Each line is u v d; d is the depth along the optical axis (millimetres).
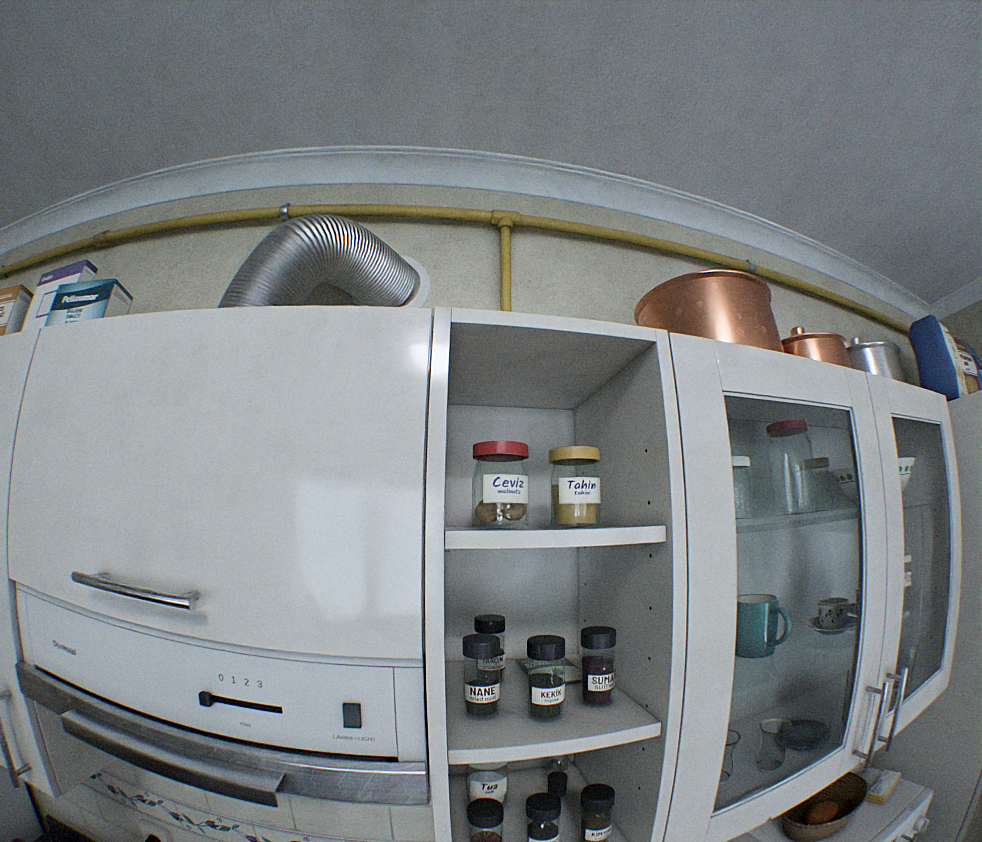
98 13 201
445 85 627
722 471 437
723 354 473
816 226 916
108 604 291
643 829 349
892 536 477
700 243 948
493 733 378
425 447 408
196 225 696
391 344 404
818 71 440
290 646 326
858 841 339
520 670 583
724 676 386
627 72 578
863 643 428
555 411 753
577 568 697
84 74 304
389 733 333
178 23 322
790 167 731
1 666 211
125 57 330
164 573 315
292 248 523
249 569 334
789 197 834
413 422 391
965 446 592
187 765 242
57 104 325
